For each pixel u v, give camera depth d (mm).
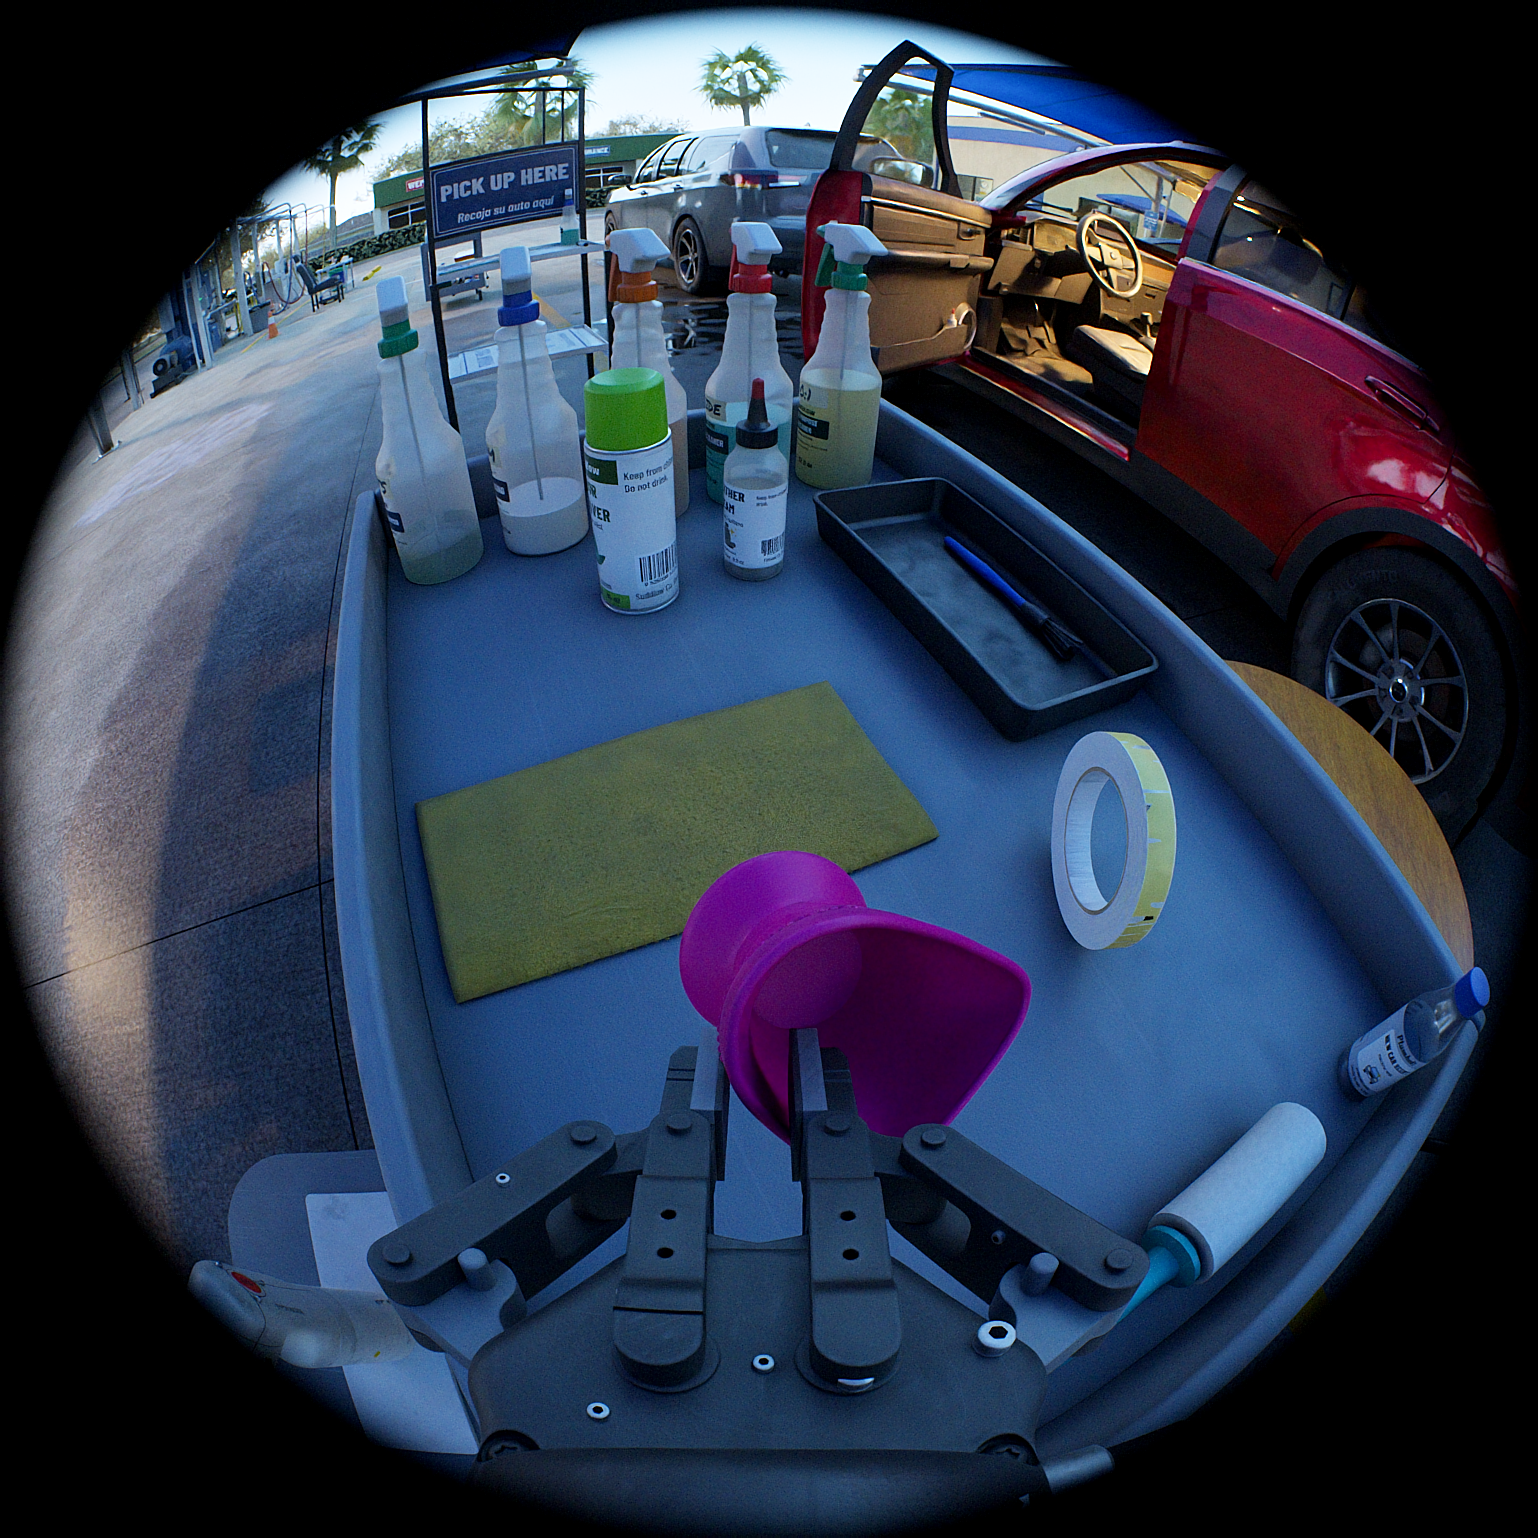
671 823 428
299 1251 535
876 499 658
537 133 17293
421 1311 76
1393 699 1227
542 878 399
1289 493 1326
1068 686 528
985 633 565
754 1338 76
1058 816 410
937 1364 69
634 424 443
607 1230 118
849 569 622
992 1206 101
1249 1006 351
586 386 431
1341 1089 303
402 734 478
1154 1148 300
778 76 18224
